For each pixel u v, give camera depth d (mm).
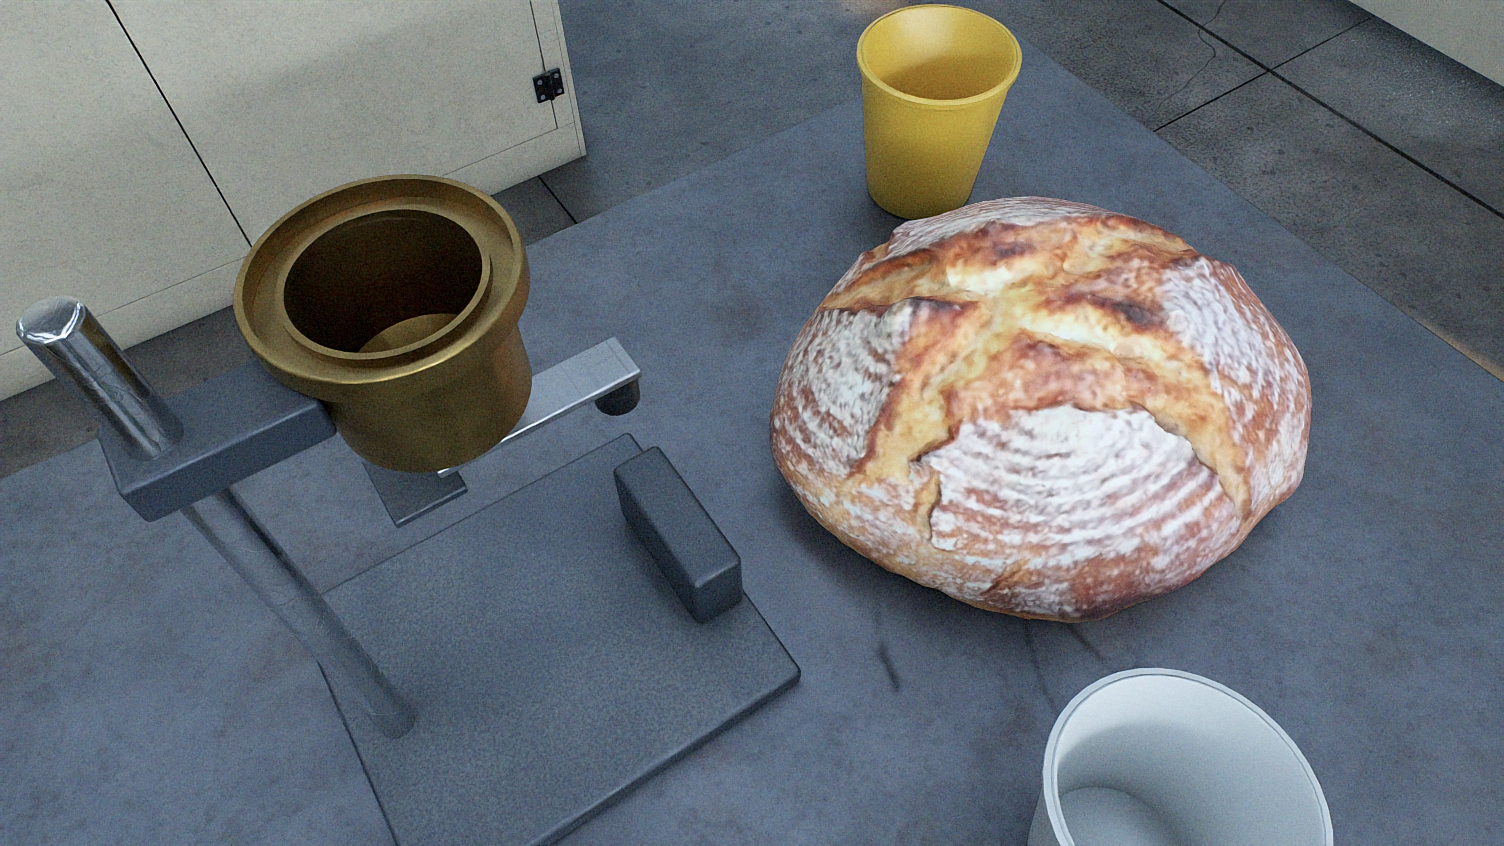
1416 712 439
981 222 446
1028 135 652
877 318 438
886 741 435
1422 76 1998
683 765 431
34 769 437
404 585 468
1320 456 512
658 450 459
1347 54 2042
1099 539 415
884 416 425
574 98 1821
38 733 445
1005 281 437
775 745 435
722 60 2079
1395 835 411
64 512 508
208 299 1694
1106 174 630
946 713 441
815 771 429
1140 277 434
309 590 334
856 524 450
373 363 254
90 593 482
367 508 505
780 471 482
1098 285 428
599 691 437
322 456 523
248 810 425
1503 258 1728
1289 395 452
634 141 1944
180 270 1631
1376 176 1846
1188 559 432
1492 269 1715
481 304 265
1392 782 423
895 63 594
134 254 1572
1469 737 433
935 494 423
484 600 463
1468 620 462
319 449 526
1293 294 572
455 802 413
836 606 471
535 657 447
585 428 530
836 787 425
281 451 274
